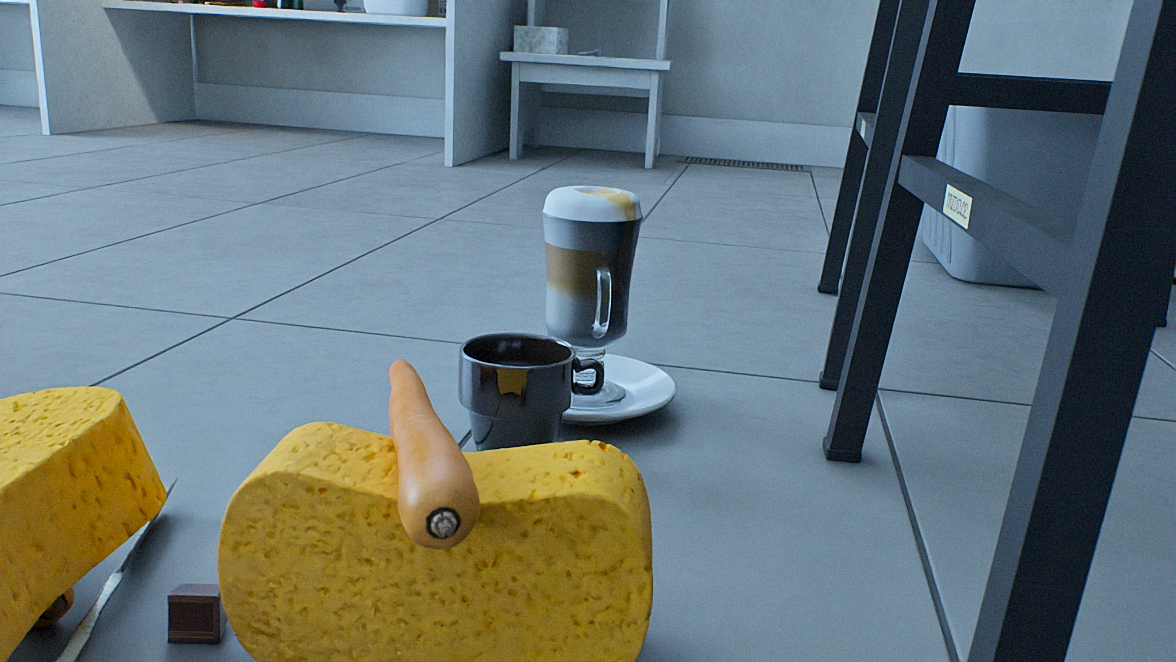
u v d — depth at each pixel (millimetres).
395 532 406
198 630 444
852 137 1118
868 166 798
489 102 2382
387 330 934
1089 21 2411
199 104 2876
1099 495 305
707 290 1165
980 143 1215
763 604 504
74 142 2192
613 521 399
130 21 2549
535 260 1272
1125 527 614
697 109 2636
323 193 1699
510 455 444
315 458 416
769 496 629
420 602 414
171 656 435
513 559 406
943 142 1328
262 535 408
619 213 697
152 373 783
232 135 2514
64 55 2325
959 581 538
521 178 2032
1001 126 1200
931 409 805
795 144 2604
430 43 2717
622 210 699
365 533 406
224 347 857
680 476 650
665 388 764
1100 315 295
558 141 2715
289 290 1059
